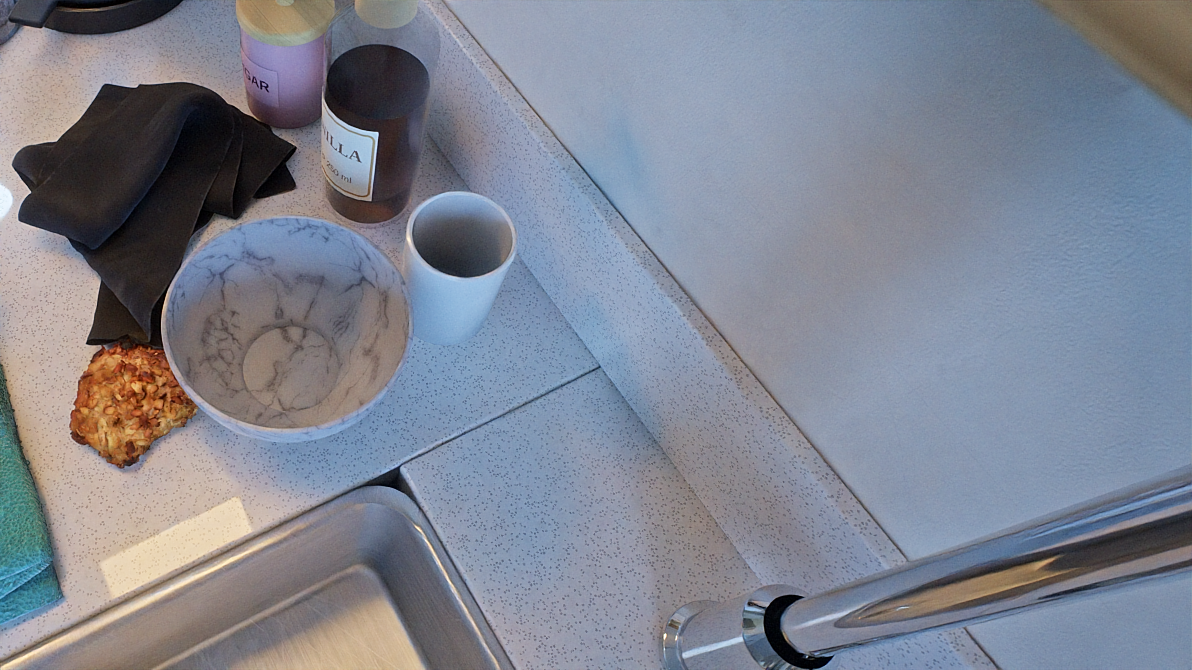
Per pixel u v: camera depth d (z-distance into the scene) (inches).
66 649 15.91
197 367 17.45
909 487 12.84
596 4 14.82
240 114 21.78
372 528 19.02
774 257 13.43
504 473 17.70
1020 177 9.55
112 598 16.38
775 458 14.71
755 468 15.33
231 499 17.35
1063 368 9.99
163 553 16.81
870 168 11.23
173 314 16.91
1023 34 8.94
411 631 21.43
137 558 16.75
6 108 22.36
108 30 23.56
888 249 11.49
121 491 17.40
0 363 18.77
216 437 18.00
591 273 17.66
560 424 18.25
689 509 17.39
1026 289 10.00
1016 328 10.31
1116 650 10.84
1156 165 8.34
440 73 20.12
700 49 13.07
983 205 10.06
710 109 13.39
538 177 18.02
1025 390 10.53
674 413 16.98
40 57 23.27
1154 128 8.23
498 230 17.68
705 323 15.41
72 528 17.02
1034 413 10.54
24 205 19.30
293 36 19.23
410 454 17.88
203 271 17.67
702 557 16.92
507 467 17.77
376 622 21.63
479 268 19.19
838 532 14.02
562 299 19.22
